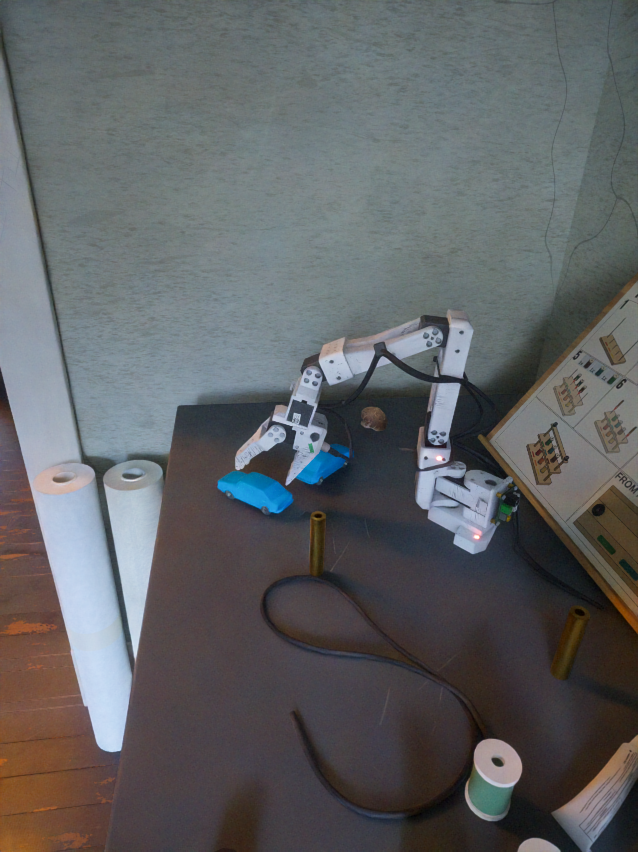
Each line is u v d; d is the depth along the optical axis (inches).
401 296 41.18
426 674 19.63
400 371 44.04
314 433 27.03
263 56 33.10
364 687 19.35
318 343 41.99
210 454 32.77
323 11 32.49
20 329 37.79
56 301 37.95
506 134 36.99
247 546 25.68
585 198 38.73
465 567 24.84
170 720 18.08
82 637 44.50
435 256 40.14
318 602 22.77
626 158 34.61
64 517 39.05
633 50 33.64
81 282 37.60
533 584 24.02
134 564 41.84
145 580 42.66
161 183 35.49
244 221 37.24
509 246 40.56
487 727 18.17
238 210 36.87
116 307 38.69
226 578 23.83
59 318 38.50
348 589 23.46
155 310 39.16
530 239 40.53
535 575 24.51
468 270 40.97
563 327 41.94
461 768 16.98
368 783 16.51
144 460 42.30
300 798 16.09
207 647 20.65
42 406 40.54
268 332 41.05
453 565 24.93
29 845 44.70
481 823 15.64
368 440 34.77
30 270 36.15
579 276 39.76
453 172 37.64
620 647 21.17
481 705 18.87
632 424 26.20
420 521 27.68
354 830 15.39
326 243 38.65
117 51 32.01
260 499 27.42
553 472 28.68
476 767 15.34
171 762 16.90
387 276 40.34
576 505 26.57
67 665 59.58
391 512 28.27
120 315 38.98
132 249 37.08
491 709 18.74
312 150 35.82
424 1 32.94
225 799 16.01
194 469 31.30
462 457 33.26
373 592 23.34
